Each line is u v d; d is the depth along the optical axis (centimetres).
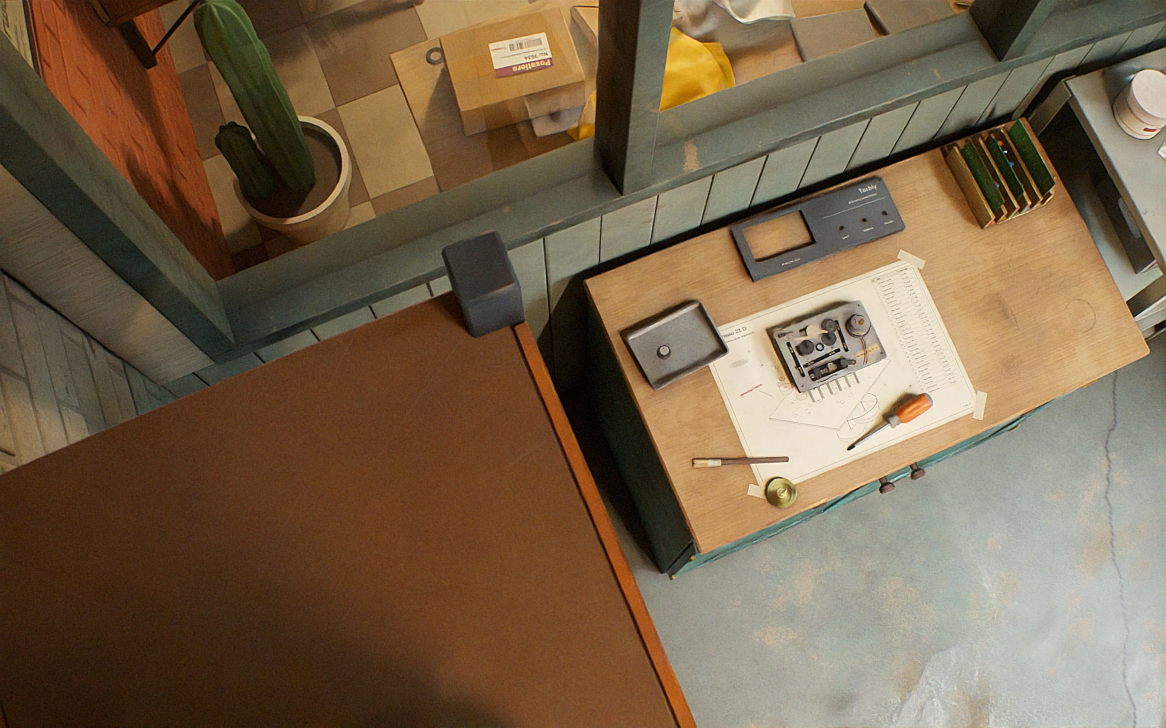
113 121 198.3
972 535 267.2
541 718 71.6
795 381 186.9
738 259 194.9
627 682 72.2
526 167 172.0
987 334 191.7
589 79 197.6
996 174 193.8
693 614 262.6
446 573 74.0
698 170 172.3
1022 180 195.7
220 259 265.5
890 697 257.5
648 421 187.7
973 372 190.0
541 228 169.7
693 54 194.8
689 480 185.2
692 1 201.9
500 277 71.8
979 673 258.7
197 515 74.8
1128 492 269.7
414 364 77.6
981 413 188.1
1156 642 260.0
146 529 74.6
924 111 188.4
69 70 175.7
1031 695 257.2
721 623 262.1
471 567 74.1
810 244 195.7
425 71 198.0
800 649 260.5
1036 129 206.1
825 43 197.4
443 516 74.9
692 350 190.7
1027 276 194.5
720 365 190.1
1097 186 214.5
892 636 261.2
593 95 192.7
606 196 170.8
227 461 75.8
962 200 198.1
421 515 74.9
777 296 193.2
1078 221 197.3
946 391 189.1
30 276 120.4
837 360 187.5
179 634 72.8
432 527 74.8
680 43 197.7
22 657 72.2
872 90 175.8
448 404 76.9
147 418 76.5
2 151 95.7
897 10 199.5
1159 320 240.5
